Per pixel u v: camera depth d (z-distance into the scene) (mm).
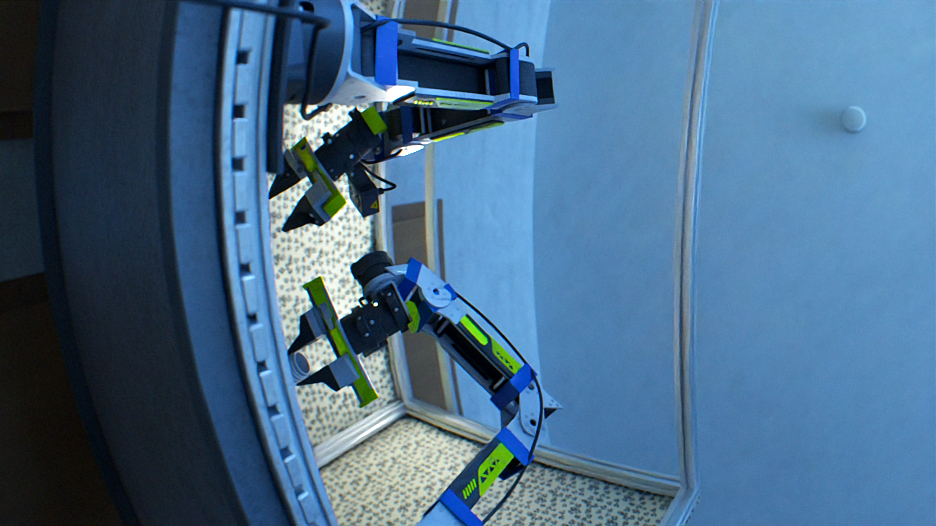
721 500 2280
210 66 123
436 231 1083
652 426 2222
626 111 2026
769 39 1997
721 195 2080
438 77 434
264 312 177
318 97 242
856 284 2137
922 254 2123
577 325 2152
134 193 134
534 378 666
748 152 2058
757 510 2289
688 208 1035
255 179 170
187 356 118
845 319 2156
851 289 2139
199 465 168
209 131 129
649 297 2136
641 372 2184
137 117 126
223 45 127
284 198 714
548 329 2154
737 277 2127
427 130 586
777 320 2154
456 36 1411
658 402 2205
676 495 1089
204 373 125
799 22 1990
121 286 145
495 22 1611
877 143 2060
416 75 399
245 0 113
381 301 494
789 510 2289
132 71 120
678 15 1975
